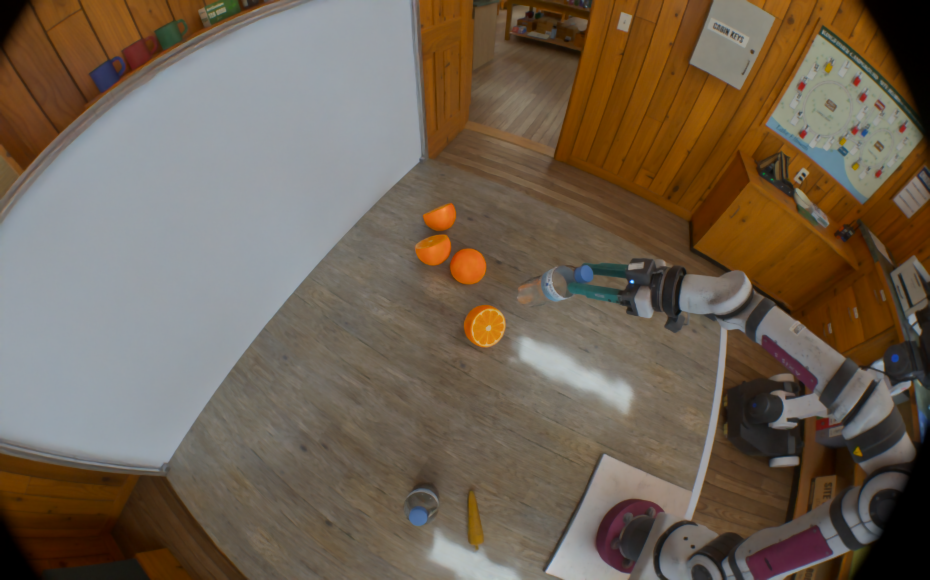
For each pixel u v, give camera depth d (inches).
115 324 13.90
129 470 15.72
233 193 20.06
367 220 37.32
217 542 17.57
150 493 38.87
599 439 23.47
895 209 23.13
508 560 18.41
